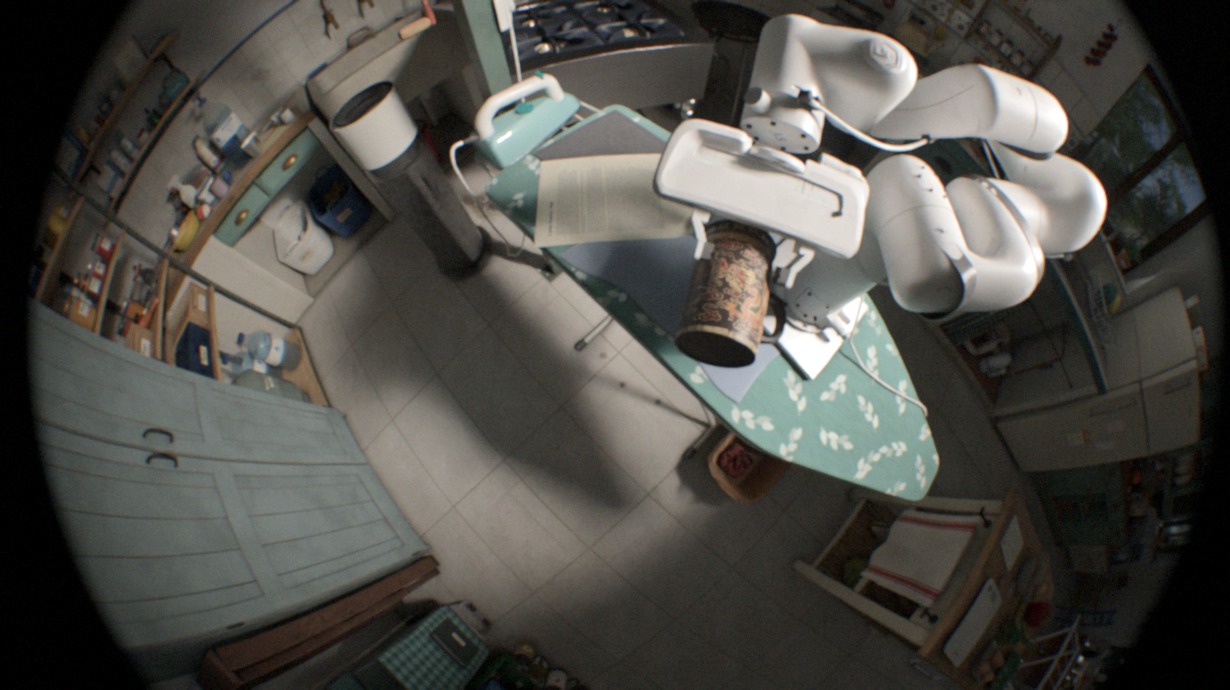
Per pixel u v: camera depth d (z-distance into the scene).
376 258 1.577
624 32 0.978
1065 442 0.746
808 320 0.500
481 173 1.747
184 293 0.620
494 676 0.894
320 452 0.932
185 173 0.577
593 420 1.347
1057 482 0.904
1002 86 0.128
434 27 0.961
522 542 1.182
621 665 1.002
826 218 0.260
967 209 0.226
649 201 0.595
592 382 1.394
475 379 1.388
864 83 0.191
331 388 1.346
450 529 1.181
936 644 0.327
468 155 1.793
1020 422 1.066
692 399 1.378
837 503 1.228
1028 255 0.170
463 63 1.237
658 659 1.013
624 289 0.541
